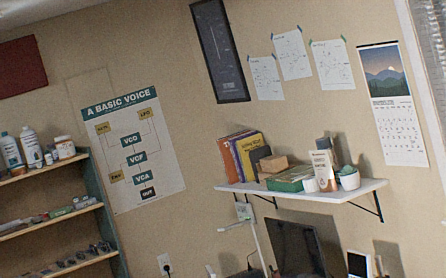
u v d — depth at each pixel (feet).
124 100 17.331
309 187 13.714
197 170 17.823
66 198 16.786
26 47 16.515
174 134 17.676
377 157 13.172
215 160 17.968
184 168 17.727
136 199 17.347
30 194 16.543
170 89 17.679
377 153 13.143
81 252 16.343
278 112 15.467
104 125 17.170
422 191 12.407
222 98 17.193
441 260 12.445
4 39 16.534
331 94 13.804
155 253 17.449
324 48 13.602
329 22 13.281
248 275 17.410
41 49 16.781
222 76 16.919
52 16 16.754
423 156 12.141
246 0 15.328
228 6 15.972
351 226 14.383
